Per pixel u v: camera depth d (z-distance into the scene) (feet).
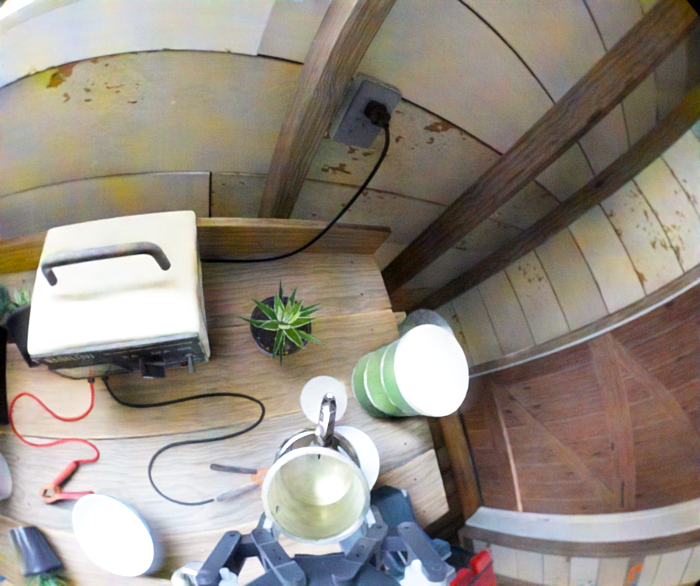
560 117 1.098
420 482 1.305
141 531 0.586
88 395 0.774
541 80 0.942
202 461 0.923
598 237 2.198
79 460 0.597
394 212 2.084
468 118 1.258
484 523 3.639
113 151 0.812
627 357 2.145
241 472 0.944
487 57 0.844
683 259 1.170
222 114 0.926
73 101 0.466
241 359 1.223
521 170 1.484
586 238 2.352
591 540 1.565
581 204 2.252
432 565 0.276
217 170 1.221
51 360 0.482
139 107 0.698
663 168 1.177
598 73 0.709
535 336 3.131
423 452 1.409
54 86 0.337
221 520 0.821
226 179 1.305
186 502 0.794
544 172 1.878
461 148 1.501
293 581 0.240
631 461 1.737
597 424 2.471
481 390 4.548
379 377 1.172
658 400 1.590
